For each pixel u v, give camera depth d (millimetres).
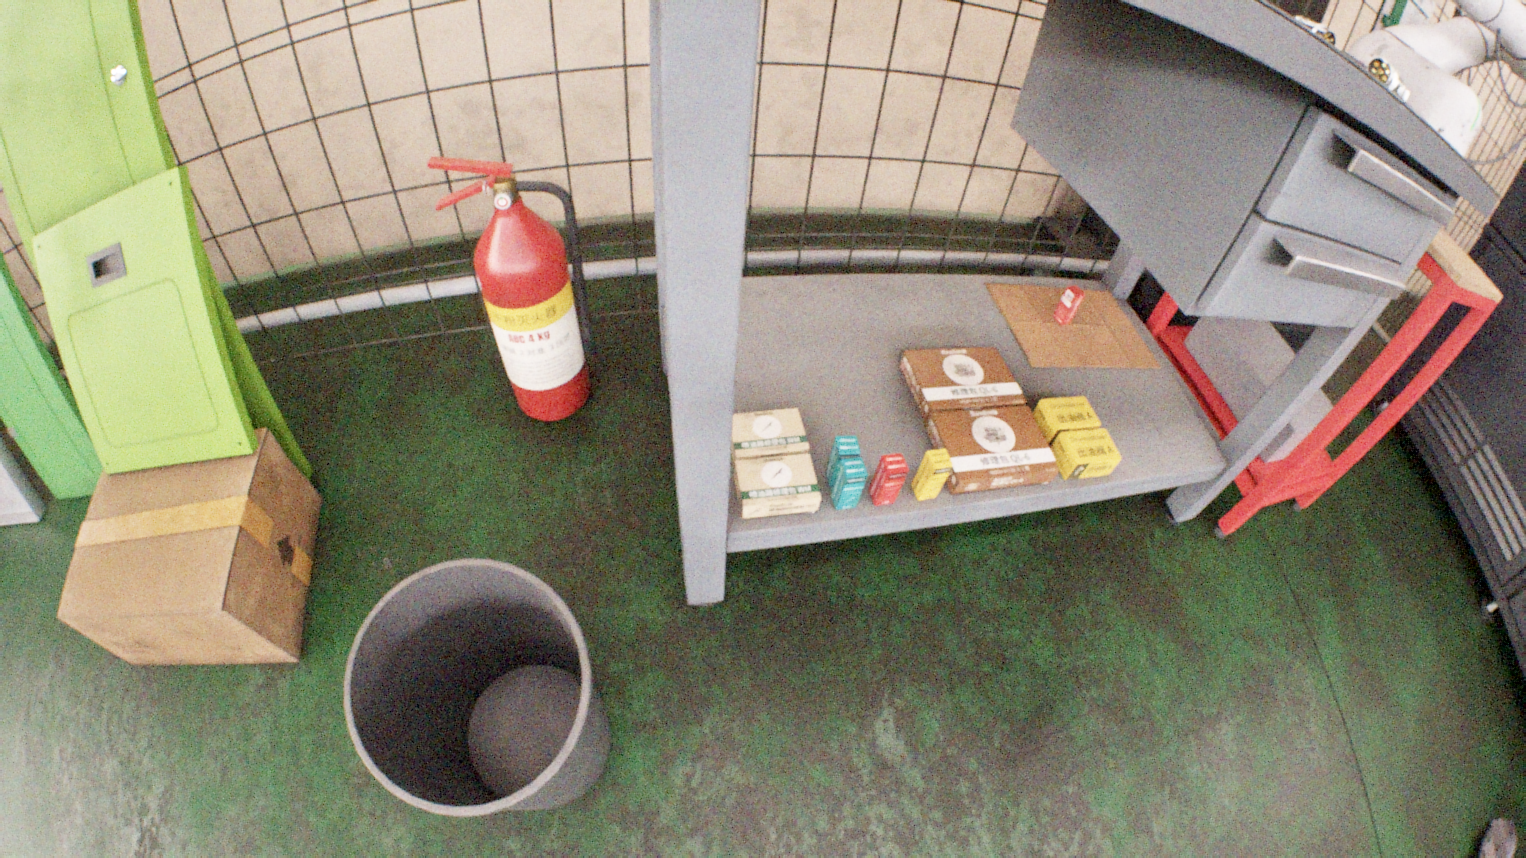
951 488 734
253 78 828
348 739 652
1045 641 826
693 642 799
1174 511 951
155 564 556
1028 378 879
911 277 1006
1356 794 628
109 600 508
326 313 949
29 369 561
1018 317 964
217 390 615
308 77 883
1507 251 673
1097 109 566
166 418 609
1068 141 634
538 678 742
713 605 834
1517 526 725
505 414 1008
